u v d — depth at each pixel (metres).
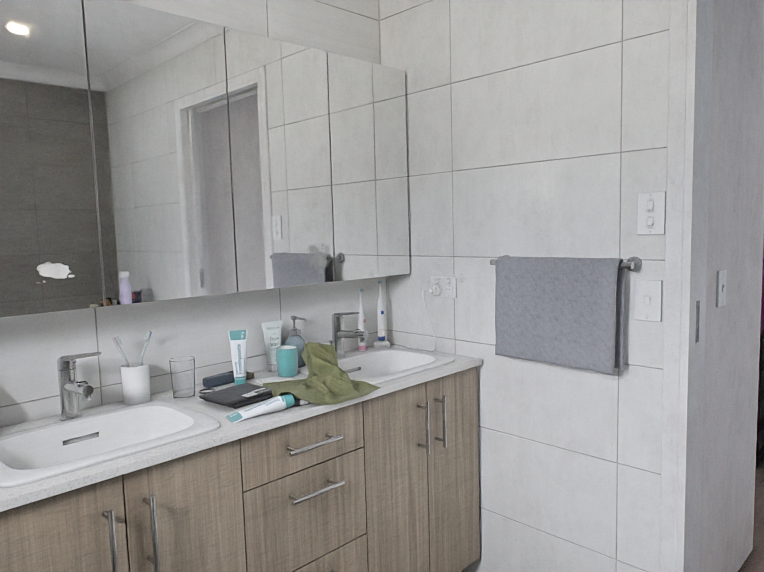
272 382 1.796
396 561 1.809
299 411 1.504
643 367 1.667
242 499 1.417
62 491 1.109
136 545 1.233
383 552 1.766
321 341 2.150
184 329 1.774
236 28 1.846
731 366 2.016
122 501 1.207
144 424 1.552
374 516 1.731
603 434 1.770
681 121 1.528
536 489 1.955
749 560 2.277
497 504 2.075
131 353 1.665
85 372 1.582
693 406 1.617
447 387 1.944
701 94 1.538
